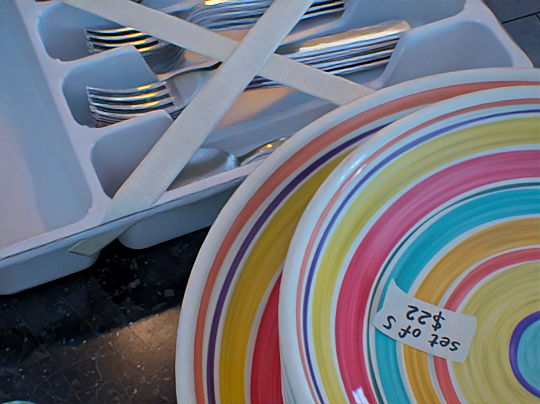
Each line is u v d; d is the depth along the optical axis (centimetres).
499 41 63.6
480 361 47.9
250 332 52.6
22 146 65.6
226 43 63.9
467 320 49.1
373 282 49.0
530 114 52.1
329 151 56.8
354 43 65.8
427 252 50.5
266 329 53.3
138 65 64.7
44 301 59.4
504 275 50.5
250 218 54.0
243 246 53.5
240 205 53.5
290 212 55.6
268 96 67.5
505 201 51.9
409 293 49.3
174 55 68.2
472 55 66.3
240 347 51.7
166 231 60.2
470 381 47.3
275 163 55.0
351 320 47.5
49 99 63.4
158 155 58.3
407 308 48.9
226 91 61.3
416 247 50.4
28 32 64.8
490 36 64.3
